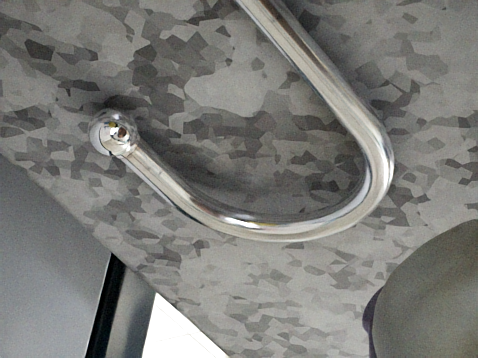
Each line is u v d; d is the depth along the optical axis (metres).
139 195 0.206
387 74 0.174
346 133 0.186
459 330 0.068
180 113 0.187
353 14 0.166
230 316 0.234
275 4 0.160
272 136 0.189
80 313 0.261
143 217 0.211
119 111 0.185
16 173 0.254
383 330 0.073
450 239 0.076
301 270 0.218
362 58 0.172
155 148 0.195
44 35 0.177
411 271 0.075
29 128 0.195
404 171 0.191
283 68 0.176
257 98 0.182
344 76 0.171
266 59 0.175
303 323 0.233
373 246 0.209
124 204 0.209
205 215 0.198
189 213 0.197
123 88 0.184
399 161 0.190
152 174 0.191
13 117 0.194
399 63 0.172
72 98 0.188
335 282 0.220
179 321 1.848
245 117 0.186
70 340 0.256
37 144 0.199
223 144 0.192
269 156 0.193
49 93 0.188
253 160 0.194
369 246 0.209
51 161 0.202
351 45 0.170
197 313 0.235
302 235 0.198
